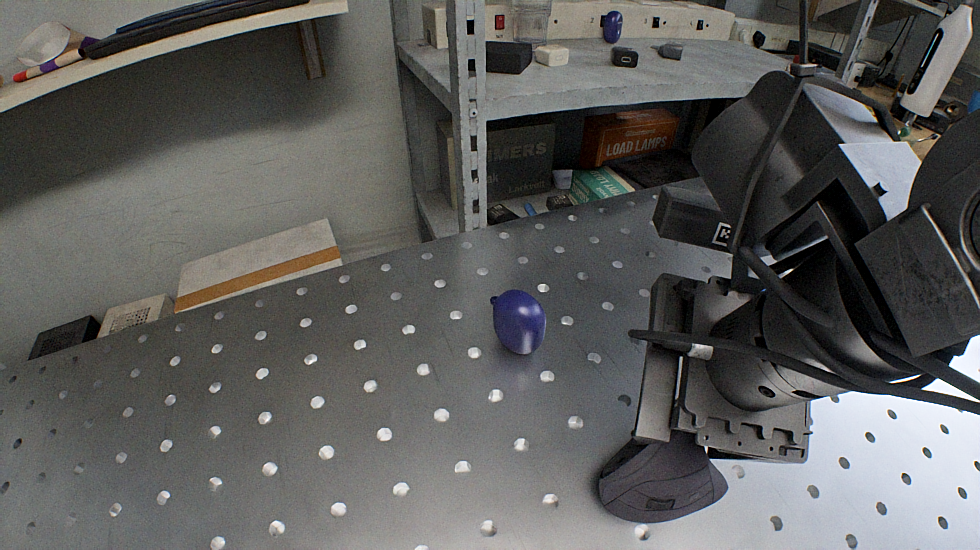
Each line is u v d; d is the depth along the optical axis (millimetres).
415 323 408
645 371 224
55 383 344
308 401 343
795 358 131
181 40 432
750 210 138
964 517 218
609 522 266
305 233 921
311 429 324
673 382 220
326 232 920
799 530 243
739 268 212
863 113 112
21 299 793
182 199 837
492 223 897
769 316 145
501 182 955
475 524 269
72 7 498
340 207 1018
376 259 480
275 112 798
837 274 108
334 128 873
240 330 403
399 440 318
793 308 122
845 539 239
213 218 901
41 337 827
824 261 117
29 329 854
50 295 828
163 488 277
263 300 437
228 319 414
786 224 131
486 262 471
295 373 365
